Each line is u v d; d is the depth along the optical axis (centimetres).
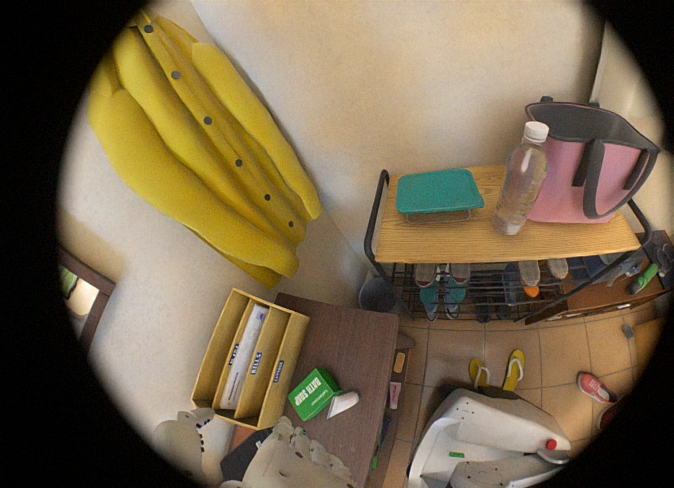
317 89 37.5
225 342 28.0
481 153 42.2
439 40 24.5
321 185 65.8
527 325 71.5
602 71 12.9
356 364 29.8
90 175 10.1
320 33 26.6
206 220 26.2
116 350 10.6
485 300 83.5
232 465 15.7
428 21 22.0
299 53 30.4
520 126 33.0
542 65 20.8
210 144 28.2
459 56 25.9
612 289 34.1
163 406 13.7
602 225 20.8
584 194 16.9
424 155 47.5
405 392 74.0
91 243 10.6
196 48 19.7
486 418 35.0
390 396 60.7
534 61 21.0
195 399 17.8
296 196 56.4
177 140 20.8
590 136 21.1
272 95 39.6
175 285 24.4
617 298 31.2
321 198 71.9
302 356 33.5
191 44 18.6
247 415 21.1
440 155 46.2
